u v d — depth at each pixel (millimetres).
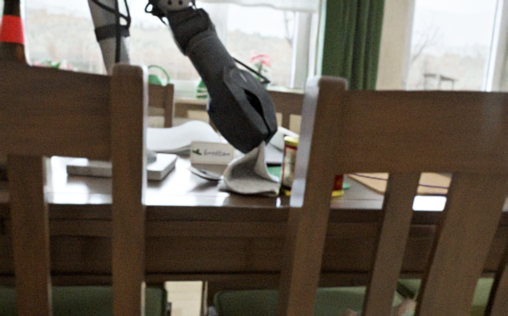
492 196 462
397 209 452
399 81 3004
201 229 557
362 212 590
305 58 2998
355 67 2742
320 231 439
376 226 596
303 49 2964
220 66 680
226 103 656
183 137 1034
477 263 493
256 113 638
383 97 417
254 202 583
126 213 432
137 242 443
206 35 705
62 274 603
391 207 450
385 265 476
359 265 677
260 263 651
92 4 690
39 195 418
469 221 469
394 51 2967
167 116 1513
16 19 667
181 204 551
